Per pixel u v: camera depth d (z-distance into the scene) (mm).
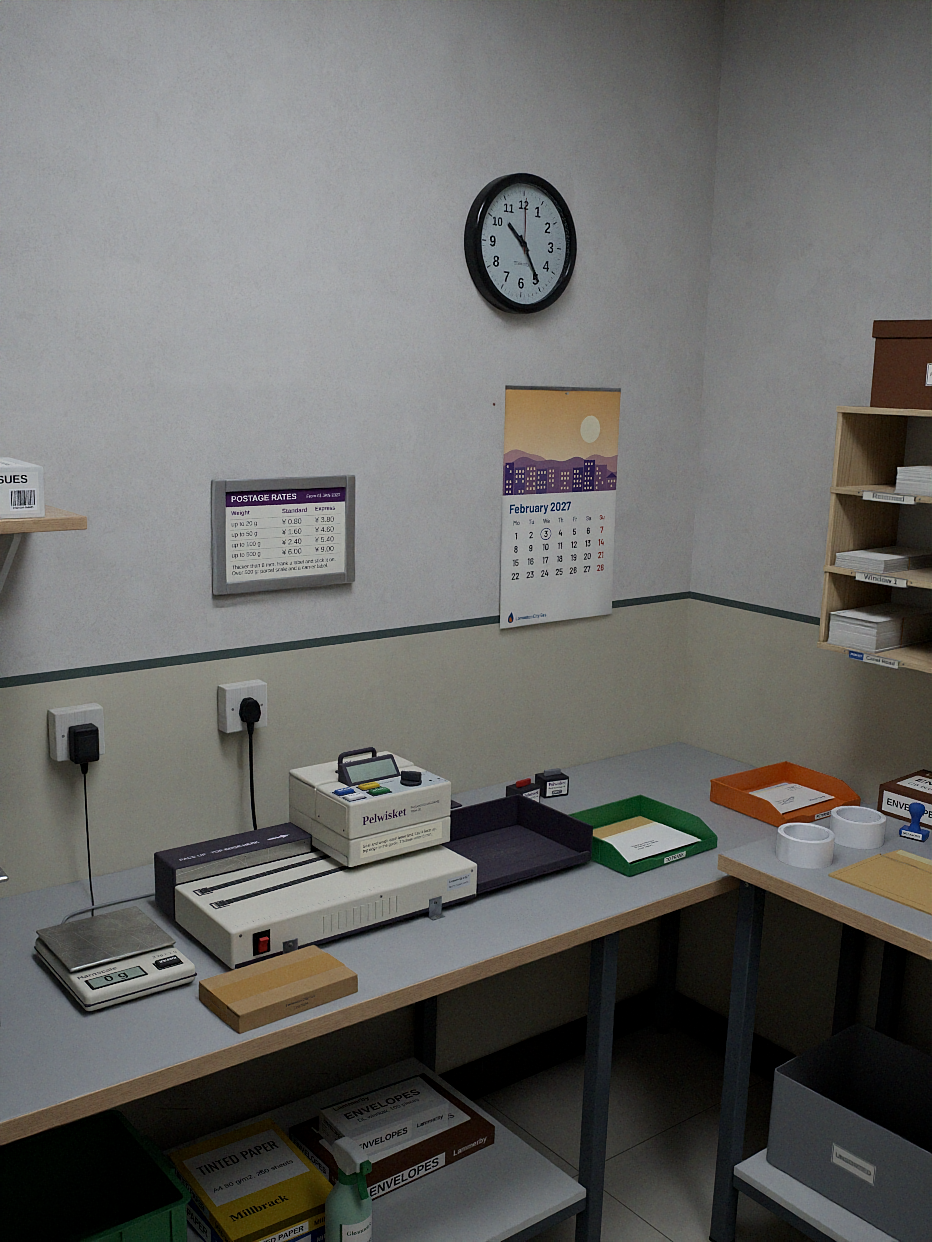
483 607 2626
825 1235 2159
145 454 2100
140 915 1920
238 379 2182
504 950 1939
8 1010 1710
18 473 1748
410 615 2510
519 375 2575
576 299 2635
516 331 2550
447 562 2545
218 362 2152
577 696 2849
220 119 2075
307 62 2154
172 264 2069
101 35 1928
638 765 2894
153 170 2019
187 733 2243
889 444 2465
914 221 2440
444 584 2550
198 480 2169
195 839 2292
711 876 2251
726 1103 2311
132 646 2147
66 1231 2058
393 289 2348
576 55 2519
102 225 1984
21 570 2003
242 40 2073
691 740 3073
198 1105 2400
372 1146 2261
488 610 2636
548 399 2633
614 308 2708
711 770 2869
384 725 2518
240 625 2272
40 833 2102
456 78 2350
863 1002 2733
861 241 2541
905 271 2468
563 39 2491
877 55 2464
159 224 2042
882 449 2453
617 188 2652
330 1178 2234
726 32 2758
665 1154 2673
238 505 2212
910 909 1983
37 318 1947
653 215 2731
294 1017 1718
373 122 2256
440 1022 2764
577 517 2742
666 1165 2635
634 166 2671
